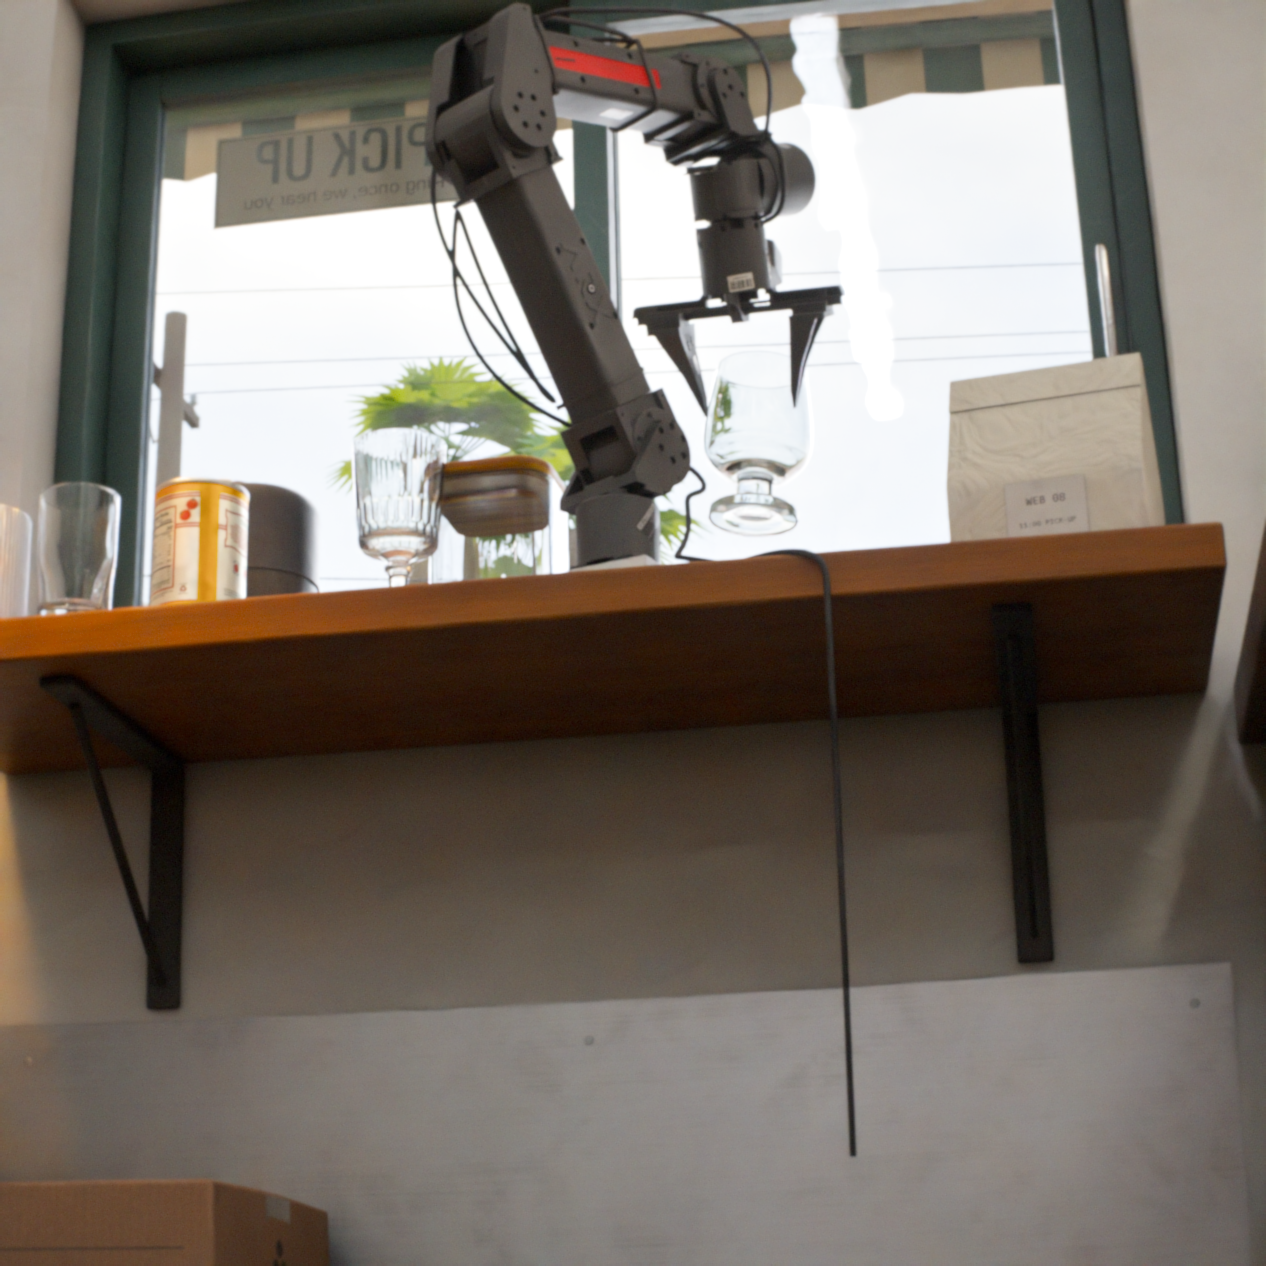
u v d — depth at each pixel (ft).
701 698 6.524
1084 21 7.574
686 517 6.152
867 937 6.556
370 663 6.187
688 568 5.884
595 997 6.627
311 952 6.791
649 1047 6.560
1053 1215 6.260
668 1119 6.496
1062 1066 6.368
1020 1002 6.435
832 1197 6.367
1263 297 6.896
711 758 6.768
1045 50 11.226
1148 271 7.239
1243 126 7.059
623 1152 6.489
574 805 6.792
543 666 6.241
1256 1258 6.145
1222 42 7.149
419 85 11.566
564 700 6.513
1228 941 6.394
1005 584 5.753
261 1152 6.645
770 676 6.361
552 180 6.195
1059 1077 6.361
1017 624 5.936
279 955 6.803
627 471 6.199
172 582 6.222
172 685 6.318
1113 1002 6.394
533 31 6.195
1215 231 6.977
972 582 5.762
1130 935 6.442
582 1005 6.623
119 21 8.096
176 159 11.791
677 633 6.025
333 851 6.865
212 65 8.197
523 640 6.048
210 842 6.932
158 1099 6.734
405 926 6.769
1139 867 6.490
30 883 6.984
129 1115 6.734
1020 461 6.275
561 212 6.191
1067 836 6.546
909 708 6.653
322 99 11.637
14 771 7.041
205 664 6.165
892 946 6.538
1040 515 6.196
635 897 6.690
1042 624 6.024
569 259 6.171
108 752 6.877
